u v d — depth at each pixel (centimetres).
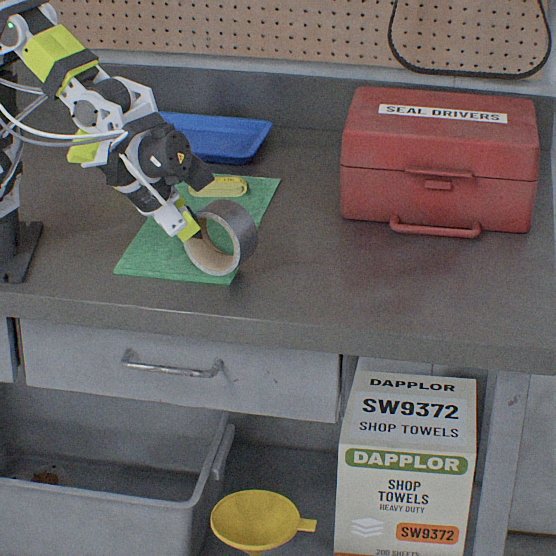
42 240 174.9
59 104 222.6
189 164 149.9
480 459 234.7
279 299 159.8
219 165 200.1
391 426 209.8
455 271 167.3
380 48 205.6
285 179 195.1
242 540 200.5
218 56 214.6
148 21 211.4
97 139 144.2
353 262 169.4
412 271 167.2
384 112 181.7
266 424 250.8
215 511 199.3
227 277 164.3
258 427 251.5
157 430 233.9
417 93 190.0
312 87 211.4
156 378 166.9
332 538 222.0
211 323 156.7
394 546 214.6
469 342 150.6
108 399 233.1
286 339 155.6
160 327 158.5
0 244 165.7
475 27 200.4
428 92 190.6
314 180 194.9
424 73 197.8
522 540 250.8
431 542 213.0
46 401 236.0
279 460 243.6
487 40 201.0
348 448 205.6
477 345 150.5
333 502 231.6
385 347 153.3
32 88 148.8
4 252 166.4
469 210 177.2
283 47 208.9
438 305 158.7
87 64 149.8
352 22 204.3
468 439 206.3
